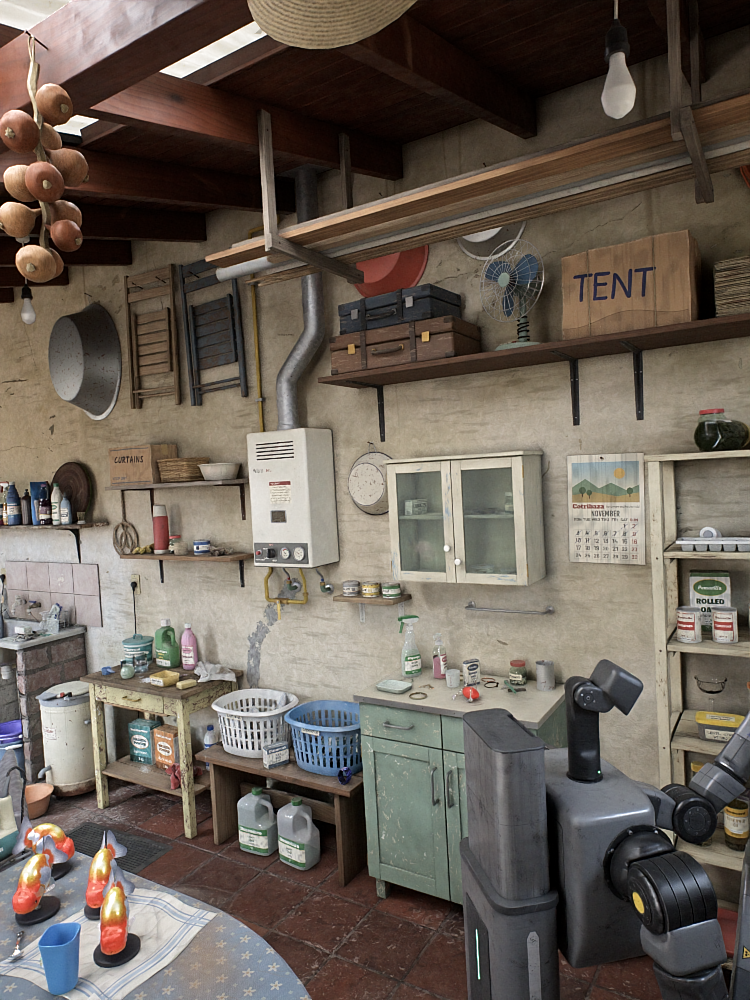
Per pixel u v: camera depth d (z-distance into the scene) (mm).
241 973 1255
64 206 1225
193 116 1956
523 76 2423
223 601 3794
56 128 2329
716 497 2459
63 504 4233
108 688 3689
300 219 3142
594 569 2705
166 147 2490
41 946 1209
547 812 1263
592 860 1166
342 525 3334
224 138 2064
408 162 3019
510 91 2459
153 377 3974
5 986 1255
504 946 1181
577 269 2366
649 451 2569
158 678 3497
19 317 4632
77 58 1178
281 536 3234
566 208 2109
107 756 4087
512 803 1181
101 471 4280
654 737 2627
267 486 3259
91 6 1150
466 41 2027
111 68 1167
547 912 1184
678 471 2520
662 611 2244
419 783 2694
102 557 4330
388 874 2792
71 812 3769
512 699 2643
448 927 2652
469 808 1343
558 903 1240
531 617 2856
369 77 2172
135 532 4127
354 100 2355
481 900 1254
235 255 2371
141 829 3544
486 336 2880
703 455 2147
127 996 1214
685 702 2560
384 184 3089
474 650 3004
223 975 1253
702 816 1532
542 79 2494
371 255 2465
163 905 1469
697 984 1031
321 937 2634
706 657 2511
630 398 2592
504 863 1192
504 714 1350
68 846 1615
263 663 3666
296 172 3140
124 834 3491
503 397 2858
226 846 3329
